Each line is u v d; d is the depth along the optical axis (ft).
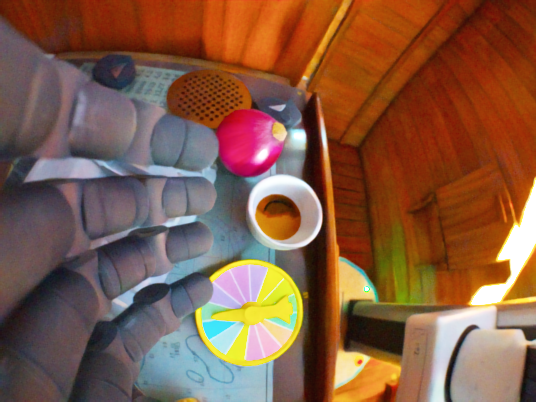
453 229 2.416
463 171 2.463
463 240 2.231
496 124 1.908
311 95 1.089
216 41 0.958
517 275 1.458
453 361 0.728
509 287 1.521
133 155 0.171
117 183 0.210
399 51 3.023
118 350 0.188
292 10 0.795
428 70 3.064
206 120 0.892
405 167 3.656
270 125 0.672
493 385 0.457
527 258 1.377
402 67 3.317
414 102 3.462
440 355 0.726
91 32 0.771
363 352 2.240
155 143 0.184
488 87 1.954
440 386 0.657
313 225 0.677
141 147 0.176
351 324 2.643
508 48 1.477
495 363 0.516
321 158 0.907
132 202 0.219
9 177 0.437
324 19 0.823
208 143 0.222
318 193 0.888
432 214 2.816
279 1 0.755
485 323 0.891
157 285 0.320
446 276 2.495
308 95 1.175
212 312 0.608
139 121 0.167
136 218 0.230
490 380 0.484
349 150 5.124
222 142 0.684
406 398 0.735
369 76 3.620
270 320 0.647
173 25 0.846
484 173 2.018
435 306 1.631
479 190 2.081
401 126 3.809
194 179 0.306
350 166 4.933
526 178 1.505
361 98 4.098
